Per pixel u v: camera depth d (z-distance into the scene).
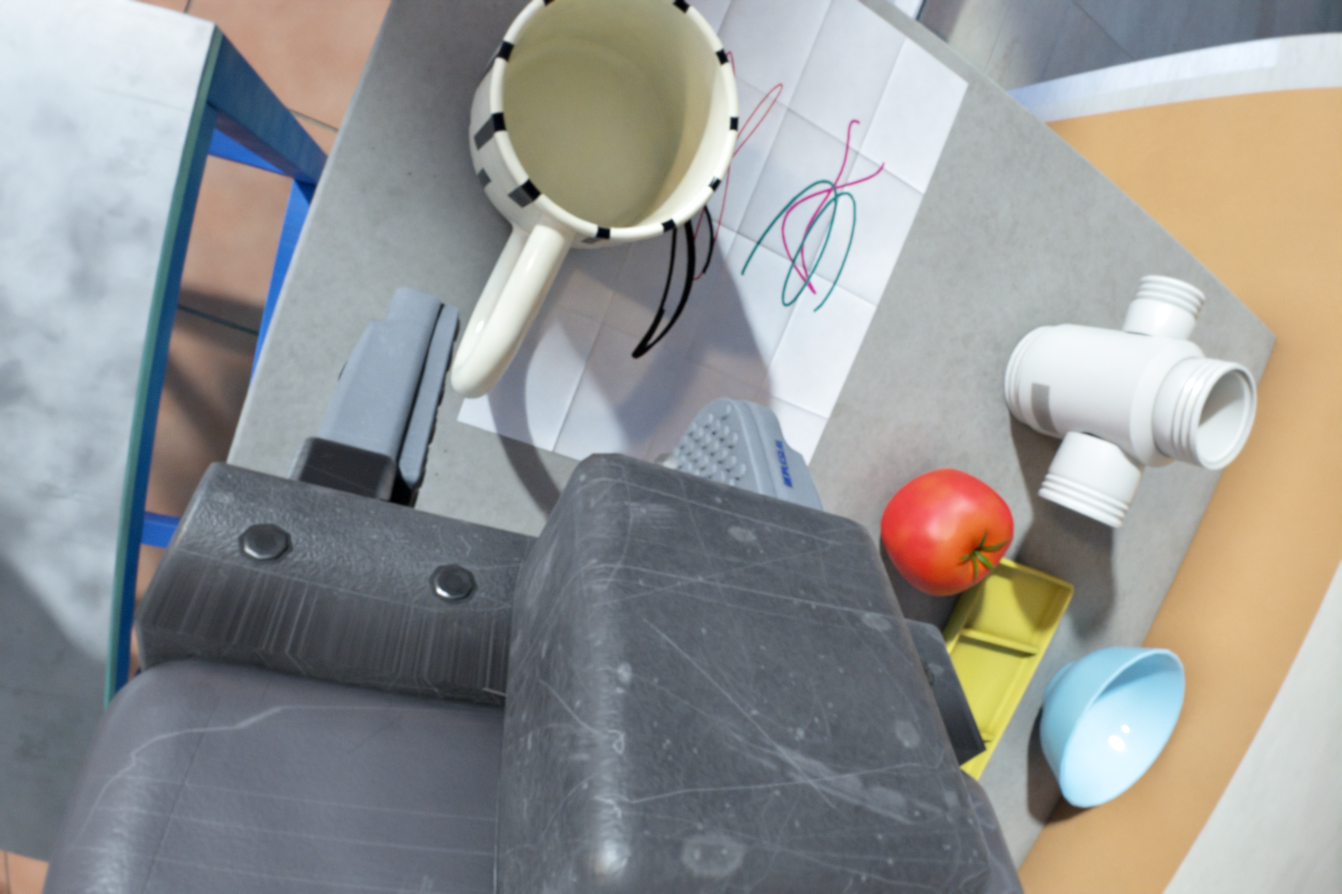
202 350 1.007
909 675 0.056
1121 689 0.470
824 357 0.336
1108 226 0.379
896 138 0.320
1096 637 0.468
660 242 0.295
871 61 0.306
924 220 0.336
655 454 0.318
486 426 0.289
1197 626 0.463
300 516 0.066
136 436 0.369
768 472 0.121
